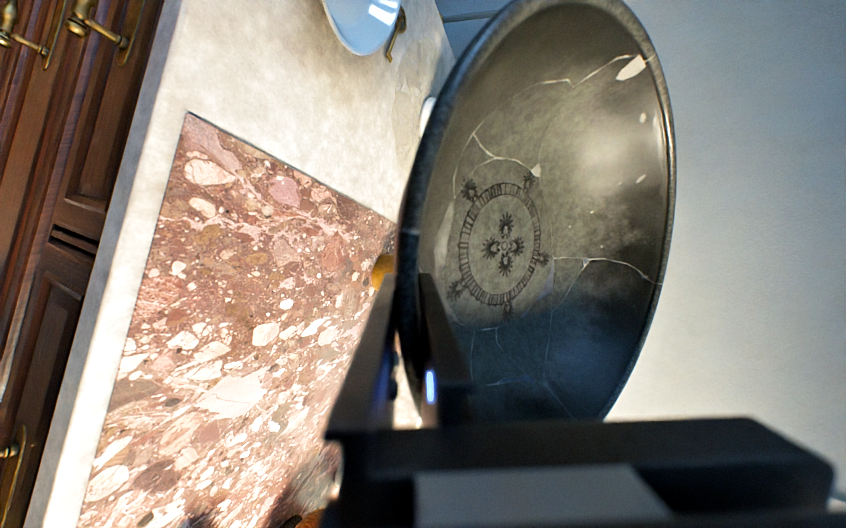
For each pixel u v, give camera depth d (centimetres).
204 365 22.7
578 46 13.2
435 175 13.5
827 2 43.2
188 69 18.0
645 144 18.0
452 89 7.7
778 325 41.4
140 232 17.6
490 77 11.8
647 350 46.7
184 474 23.1
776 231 42.6
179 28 17.2
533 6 8.9
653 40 51.2
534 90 15.0
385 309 6.5
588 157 19.3
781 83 44.2
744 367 42.3
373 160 36.8
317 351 34.6
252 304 25.3
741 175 44.7
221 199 21.1
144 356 19.0
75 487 17.4
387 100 36.7
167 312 19.6
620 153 18.8
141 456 20.1
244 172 22.2
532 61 12.9
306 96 26.0
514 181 18.0
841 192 40.5
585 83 15.5
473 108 13.0
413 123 43.6
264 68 22.1
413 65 40.2
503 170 17.3
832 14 42.9
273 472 32.2
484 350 18.2
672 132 17.2
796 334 40.7
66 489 17.1
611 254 21.5
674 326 45.8
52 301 23.8
